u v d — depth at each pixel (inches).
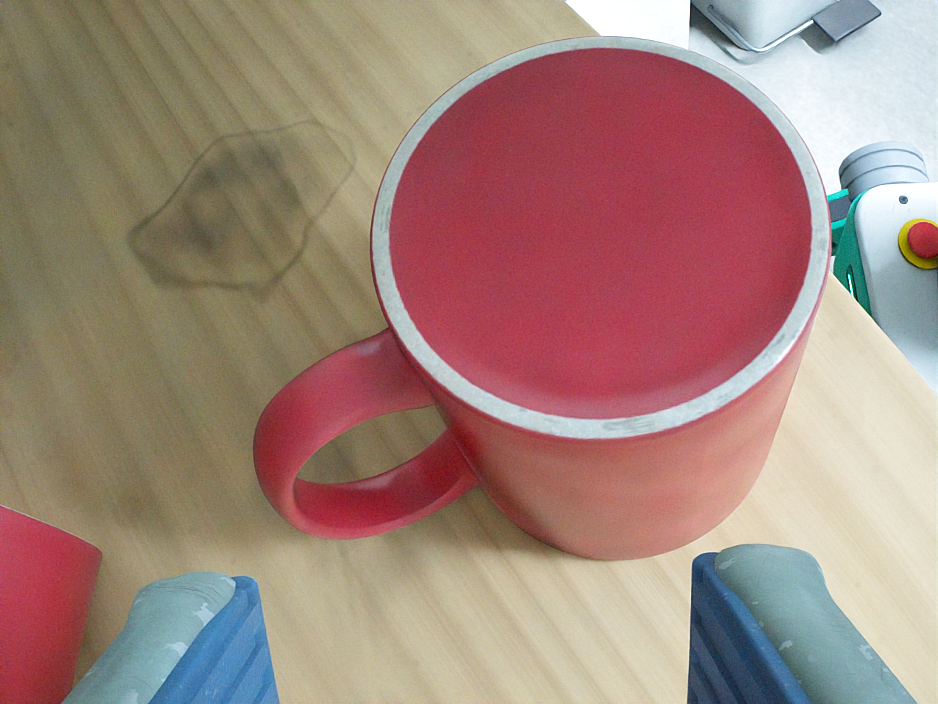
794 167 6.85
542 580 9.89
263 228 11.95
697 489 7.84
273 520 10.57
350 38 12.86
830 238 6.62
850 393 10.07
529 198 7.15
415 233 7.17
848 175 36.27
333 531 8.92
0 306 12.23
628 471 6.93
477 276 6.98
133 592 10.50
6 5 14.53
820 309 10.46
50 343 11.87
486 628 9.80
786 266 6.62
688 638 9.44
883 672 3.20
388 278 7.01
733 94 7.15
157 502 10.85
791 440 10.00
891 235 31.63
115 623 10.40
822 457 9.88
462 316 6.89
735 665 3.61
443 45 12.56
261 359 11.30
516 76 7.52
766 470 9.93
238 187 12.24
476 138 7.41
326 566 10.29
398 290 6.96
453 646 9.78
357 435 10.78
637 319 6.68
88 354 11.71
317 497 8.96
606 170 7.14
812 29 53.94
